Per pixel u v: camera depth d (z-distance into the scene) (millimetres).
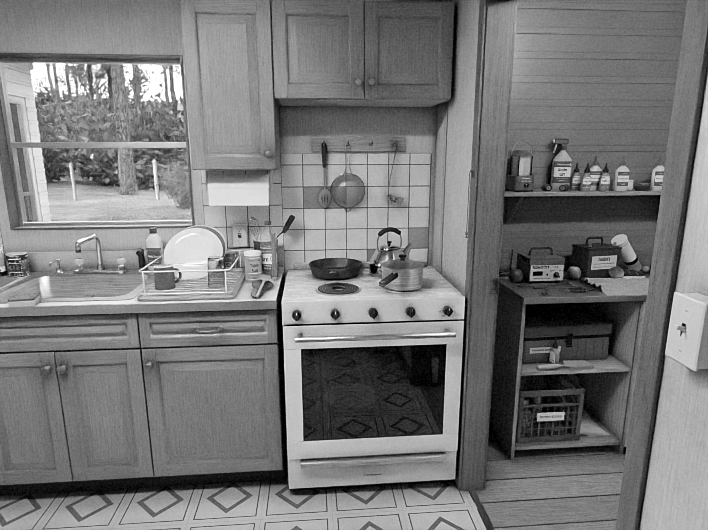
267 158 2149
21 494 2186
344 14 2048
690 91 816
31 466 2078
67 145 2430
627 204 2679
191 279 2181
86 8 2252
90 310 1926
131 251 2483
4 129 2383
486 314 2021
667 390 900
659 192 2472
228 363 2051
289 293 2062
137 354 2003
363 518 2037
